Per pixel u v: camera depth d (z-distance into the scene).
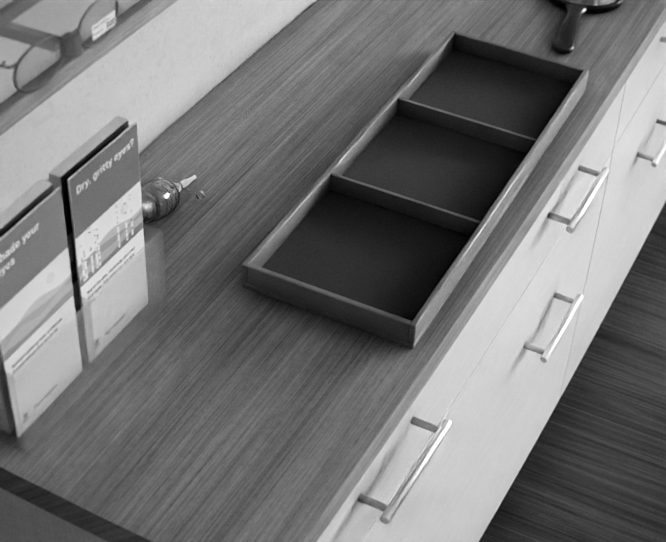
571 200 1.621
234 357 1.156
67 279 1.056
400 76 1.524
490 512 1.875
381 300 1.210
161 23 1.339
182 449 1.070
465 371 1.400
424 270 1.245
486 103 1.474
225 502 1.029
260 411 1.106
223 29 1.466
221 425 1.093
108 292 1.126
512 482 1.960
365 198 1.323
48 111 1.209
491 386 1.554
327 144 1.412
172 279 1.233
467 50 1.559
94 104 1.278
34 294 1.018
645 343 2.359
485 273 1.254
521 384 1.732
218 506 1.025
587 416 2.214
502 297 1.442
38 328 1.040
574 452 2.150
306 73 1.522
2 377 1.030
